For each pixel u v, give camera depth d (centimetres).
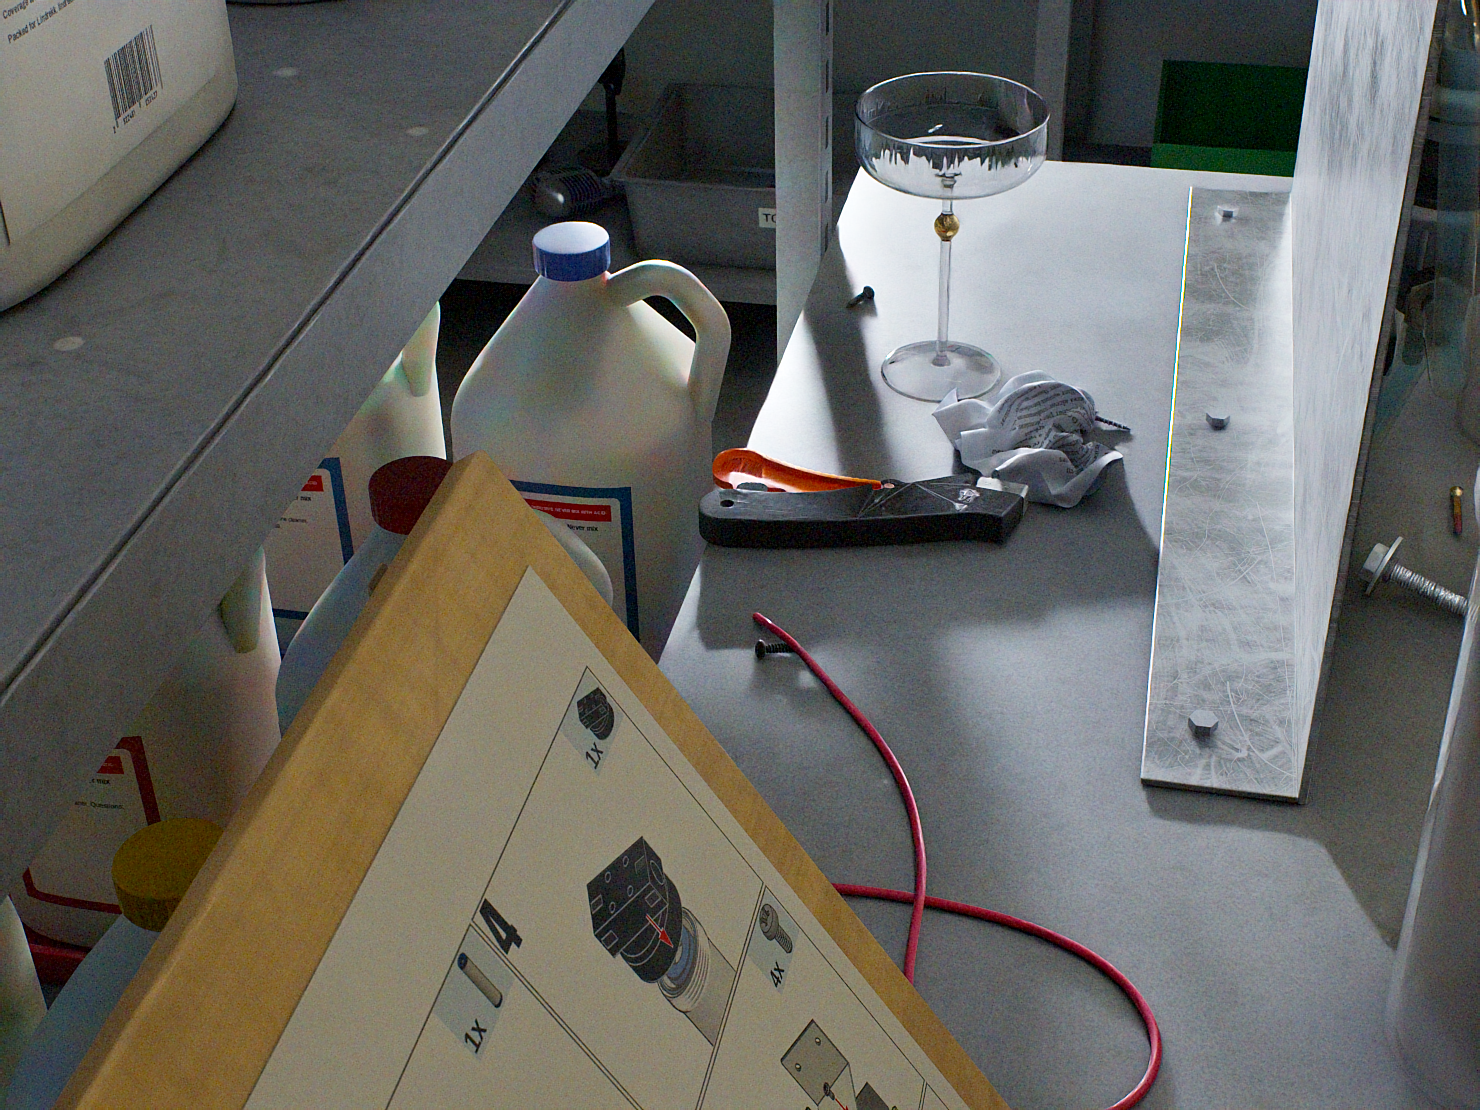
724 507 104.6
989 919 82.2
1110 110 322.8
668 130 303.0
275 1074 41.6
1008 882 84.1
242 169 63.6
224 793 109.4
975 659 96.5
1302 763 87.0
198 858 78.2
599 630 57.7
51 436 50.5
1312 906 82.6
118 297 56.6
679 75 335.1
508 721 52.5
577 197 297.1
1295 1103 74.4
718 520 103.8
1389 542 103.9
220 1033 40.9
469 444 124.0
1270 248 130.6
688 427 124.9
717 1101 53.5
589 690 56.0
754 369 303.3
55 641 43.9
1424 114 70.1
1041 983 79.5
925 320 124.5
